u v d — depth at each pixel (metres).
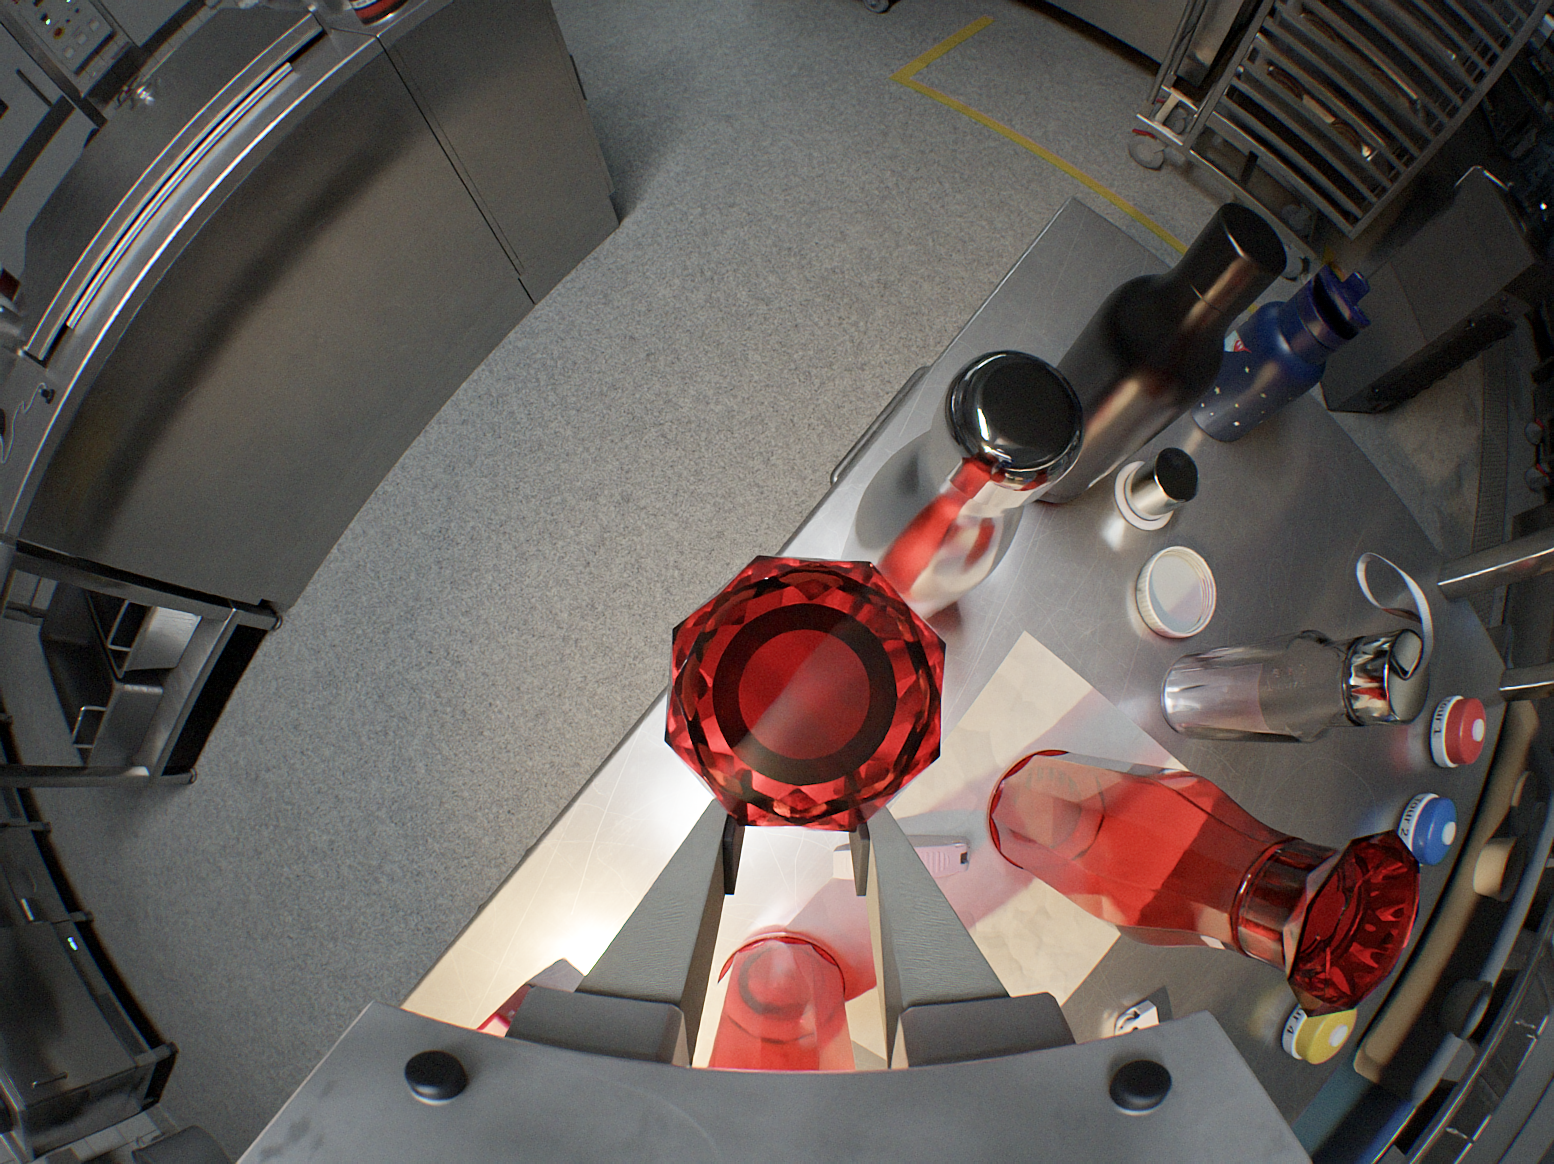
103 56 1.119
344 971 1.196
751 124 1.627
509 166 1.098
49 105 0.997
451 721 1.321
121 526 0.778
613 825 0.405
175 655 1.156
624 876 0.398
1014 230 1.504
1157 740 0.394
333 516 1.362
